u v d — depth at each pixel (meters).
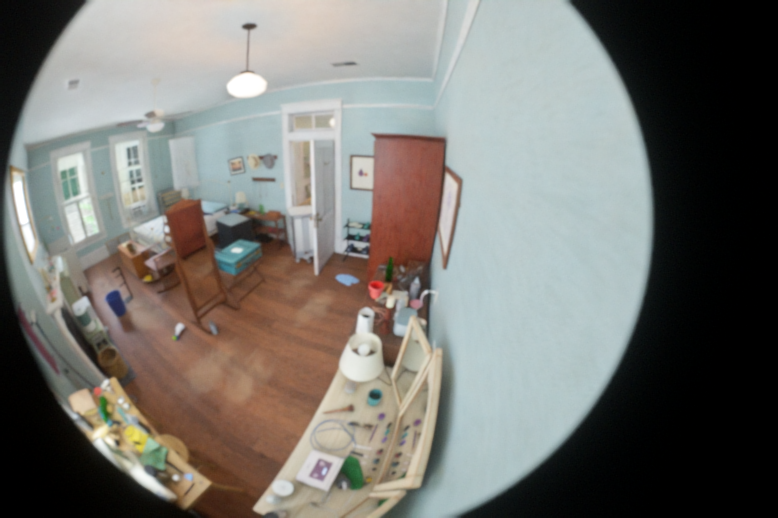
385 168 1.864
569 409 0.063
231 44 1.530
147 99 2.474
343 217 3.959
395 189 1.890
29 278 0.459
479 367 0.371
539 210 0.274
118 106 2.206
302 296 3.009
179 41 1.180
